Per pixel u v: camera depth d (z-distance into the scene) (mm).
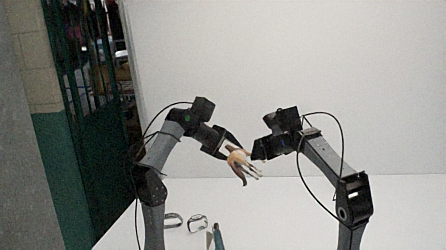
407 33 2205
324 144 1482
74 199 3102
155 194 1627
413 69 2248
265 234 2091
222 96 2519
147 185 1606
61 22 2902
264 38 2373
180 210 2386
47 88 2893
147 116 2658
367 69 2300
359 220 1379
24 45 2842
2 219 465
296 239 2024
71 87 3012
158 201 1639
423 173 2389
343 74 2335
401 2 2169
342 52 2304
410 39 2210
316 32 2304
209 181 2641
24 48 2848
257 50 2400
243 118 2529
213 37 2433
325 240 1988
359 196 1389
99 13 3315
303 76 2385
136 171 1651
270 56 2394
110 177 3383
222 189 2534
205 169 2674
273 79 2426
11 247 474
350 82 2339
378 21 2220
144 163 1631
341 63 2321
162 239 1677
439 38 2177
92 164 3161
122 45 7403
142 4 2467
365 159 2440
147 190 1632
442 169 2359
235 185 2557
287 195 2383
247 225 2178
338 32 2280
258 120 2513
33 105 2957
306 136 1508
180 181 2689
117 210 3451
